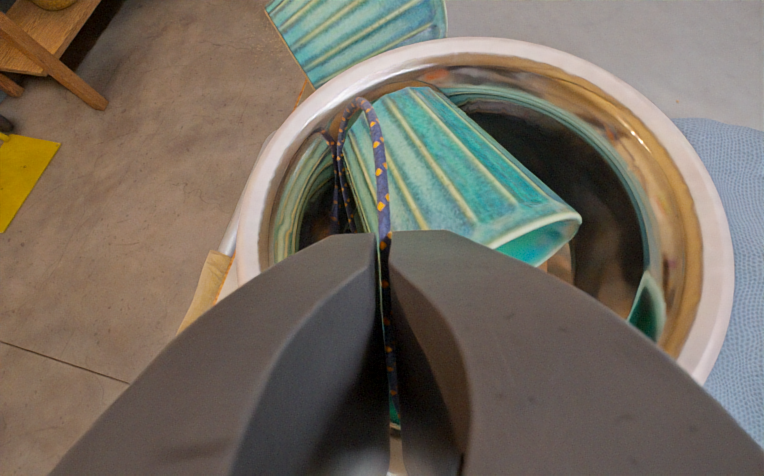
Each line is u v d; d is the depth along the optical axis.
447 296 0.052
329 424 0.060
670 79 0.240
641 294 0.144
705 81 0.237
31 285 1.205
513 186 0.130
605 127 0.166
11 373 1.102
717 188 0.194
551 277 0.056
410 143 0.147
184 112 1.408
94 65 1.564
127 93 1.480
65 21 1.405
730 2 0.258
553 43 0.262
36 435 1.027
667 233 0.145
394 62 0.183
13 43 1.160
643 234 0.153
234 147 1.319
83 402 1.046
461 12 0.283
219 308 0.052
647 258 0.148
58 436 1.020
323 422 0.057
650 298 0.140
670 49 0.249
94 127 1.432
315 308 0.051
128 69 1.531
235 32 1.540
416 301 0.057
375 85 0.184
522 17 0.274
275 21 0.206
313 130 0.178
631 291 0.150
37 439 1.023
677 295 0.133
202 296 0.287
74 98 1.504
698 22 0.255
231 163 1.295
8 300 1.194
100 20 1.671
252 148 1.309
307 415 0.051
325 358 0.056
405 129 0.151
